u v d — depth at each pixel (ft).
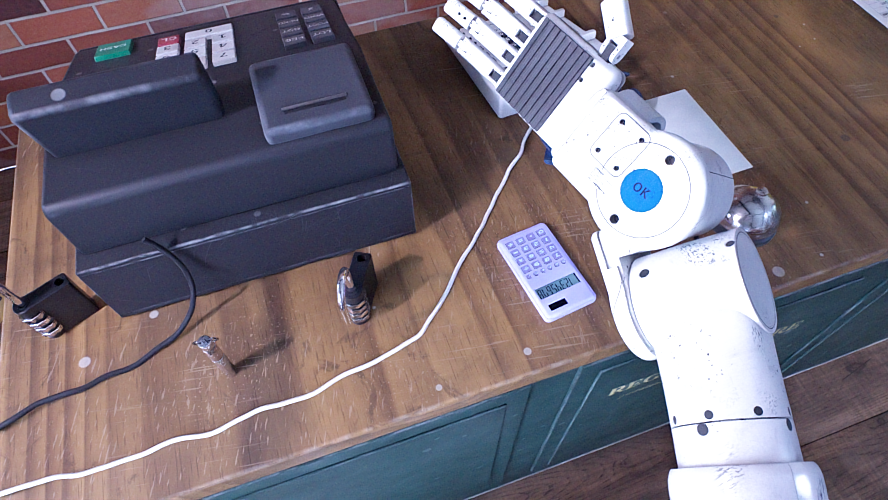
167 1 5.767
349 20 6.621
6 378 2.069
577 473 4.754
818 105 2.780
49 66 5.887
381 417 1.978
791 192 2.491
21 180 2.579
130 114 1.771
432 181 2.546
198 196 1.894
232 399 2.018
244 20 2.482
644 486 4.692
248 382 2.052
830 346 4.108
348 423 1.968
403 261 2.321
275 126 1.839
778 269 2.281
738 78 2.890
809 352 4.012
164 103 1.776
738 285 1.217
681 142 1.213
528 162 2.600
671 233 1.237
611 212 1.317
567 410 3.018
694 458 1.196
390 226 2.275
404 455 2.605
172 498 1.849
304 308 2.211
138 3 5.687
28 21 5.476
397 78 2.917
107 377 2.048
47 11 5.463
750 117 2.740
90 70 2.228
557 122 1.535
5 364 2.098
